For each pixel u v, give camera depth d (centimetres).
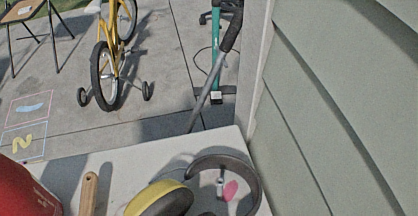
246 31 46.0
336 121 27.5
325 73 26.7
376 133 20.5
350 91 23.3
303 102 33.7
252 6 40.6
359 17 20.7
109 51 134.5
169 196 29.5
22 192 26.0
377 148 20.5
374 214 22.4
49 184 38.0
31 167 39.9
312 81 31.2
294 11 30.6
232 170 39.6
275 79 40.6
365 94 21.4
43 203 29.7
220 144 43.8
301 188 38.3
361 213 24.2
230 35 62.8
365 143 21.9
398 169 18.3
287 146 41.6
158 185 30.8
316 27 27.0
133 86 144.2
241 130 63.0
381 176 21.5
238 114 63.0
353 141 25.1
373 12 19.0
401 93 17.6
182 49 187.8
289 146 40.9
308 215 36.6
